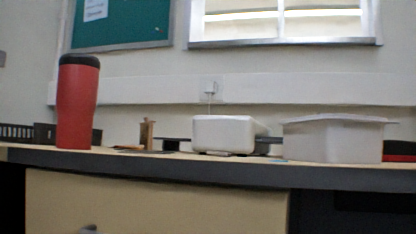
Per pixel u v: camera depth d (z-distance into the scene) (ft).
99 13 4.390
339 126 1.452
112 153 1.622
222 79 3.612
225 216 1.411
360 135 1.466
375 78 3.114
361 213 3.035
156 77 3.909
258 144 2.416
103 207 1.613
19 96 3.978
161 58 4.077
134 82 4.002
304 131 1.664
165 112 4.010
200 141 2.194
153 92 3.908
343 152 1.452
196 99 3.727
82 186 1.662
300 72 3.520
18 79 3.947
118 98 4.062
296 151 1.737
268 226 1.348
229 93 3.607
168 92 3.845
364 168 1.189
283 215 1.332
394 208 2.623
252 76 3.536
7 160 1.788
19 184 3.895
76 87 1.928
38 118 4.317
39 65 4.288
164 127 4.001
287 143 1.844
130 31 4.206
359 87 3.164
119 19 4.278
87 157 1.595
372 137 1.484
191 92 3.752
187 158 1.456
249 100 3.530
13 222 3.778
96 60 2.015
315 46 3.481
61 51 4.578
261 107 3.637
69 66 1.929
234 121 2.128
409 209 2.577
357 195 2.741
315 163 1.434
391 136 3.164
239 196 1.397
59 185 1.713
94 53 4.421
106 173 1.694
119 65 4.271
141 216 1.541
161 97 3.870
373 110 3.243
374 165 1.369
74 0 4.549
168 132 3.980
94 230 1.623
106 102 4.117
